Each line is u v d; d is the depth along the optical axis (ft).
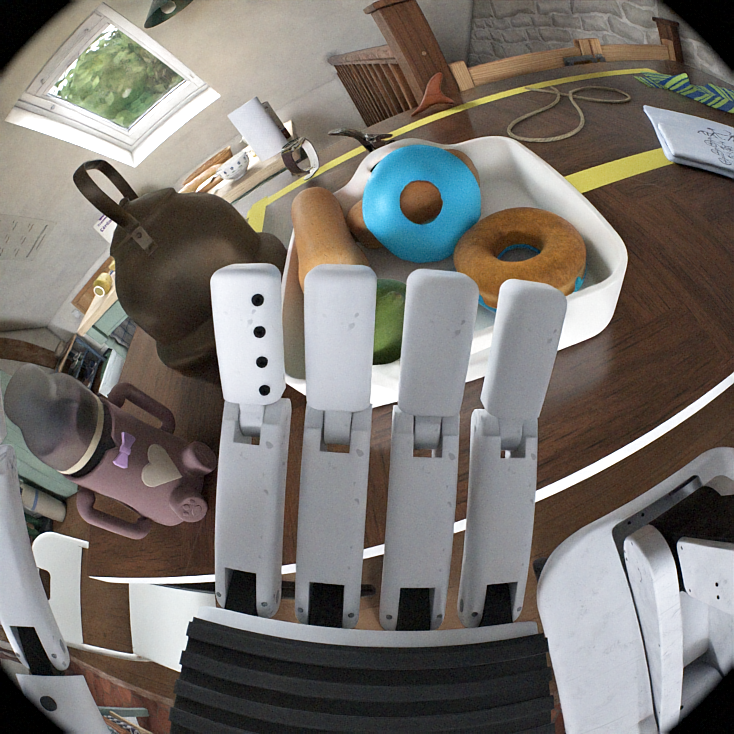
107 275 4.001
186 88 4.660
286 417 0.275
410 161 0.774
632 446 0.521
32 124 2.576
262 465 0.242
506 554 0.223
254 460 0.243
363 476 0.243
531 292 0.204
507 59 1.827
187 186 4.338
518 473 0.239
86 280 7.911
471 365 0.471
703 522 0.793
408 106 3.113
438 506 0.234
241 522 0.231
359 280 0.206
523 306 0.207
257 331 0.219
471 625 0.213
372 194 0.816
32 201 4.001
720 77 1.032
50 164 3.625
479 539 0.230
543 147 1.065
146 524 0.778
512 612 0.211
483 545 0.227
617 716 0.735
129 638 3.596
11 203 3.532
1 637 2.560
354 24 4.282
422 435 0.253
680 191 0.676
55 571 2.052
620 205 0.764
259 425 0.256
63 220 5.245
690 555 0.758
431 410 0.240
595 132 0.997
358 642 0.177
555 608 1.343
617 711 0.759
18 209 3.827
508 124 1.274
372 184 0.812
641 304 0.607
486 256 0.683
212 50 3.659
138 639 2.278
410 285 0.214
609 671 0.961
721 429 2.061
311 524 0.232
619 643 1.036
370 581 3.007
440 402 0.237
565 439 0.563
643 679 0.808
